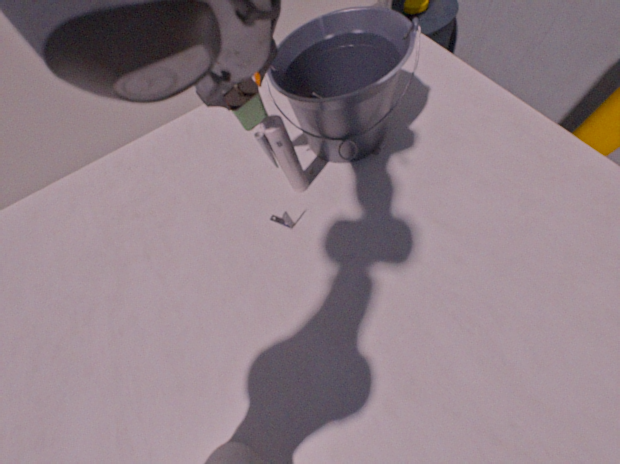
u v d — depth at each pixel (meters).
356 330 0.464
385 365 0.429
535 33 0.901
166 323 0.564
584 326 0.389
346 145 0.565
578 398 0.356
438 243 0.496
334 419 0.413
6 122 0.726
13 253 0.802
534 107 1.023
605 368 0.363
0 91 0.667
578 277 0.418
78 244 0.747
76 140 0.840
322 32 0.563
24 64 0.644
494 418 0.368
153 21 0.132
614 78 0.756
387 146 0.630
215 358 0.504
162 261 0.643
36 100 0.712
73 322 0.627
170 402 0.488
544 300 0.415
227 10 0.158
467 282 0.454
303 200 0.620
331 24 0.554
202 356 0.512
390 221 0.541
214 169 0.746
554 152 0.520
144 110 0.848
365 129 0.528
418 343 0.431
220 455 0.402
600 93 0.803
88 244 0.736
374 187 0.587
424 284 0.470
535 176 0.508
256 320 0.517
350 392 0.424
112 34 0.127
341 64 0.624
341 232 0.557
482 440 0.361
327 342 0.467
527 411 0.363
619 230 0.433
